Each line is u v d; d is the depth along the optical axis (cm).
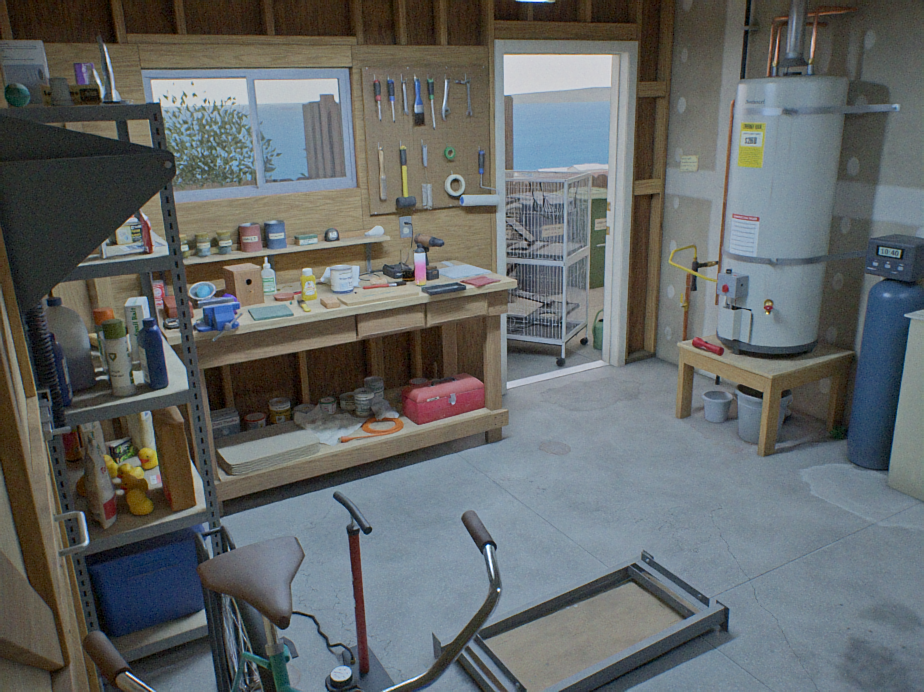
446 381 409.1
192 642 270.6
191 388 240.2
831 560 307.0
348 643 267.9
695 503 352.2
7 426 91.7
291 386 425.1
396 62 397.6
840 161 399.7
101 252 223.4
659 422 439.3
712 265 460.4
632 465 389.7
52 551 129.5
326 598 292.5
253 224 379.6
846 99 368.0
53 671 101.9
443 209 433.2
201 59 351.8
